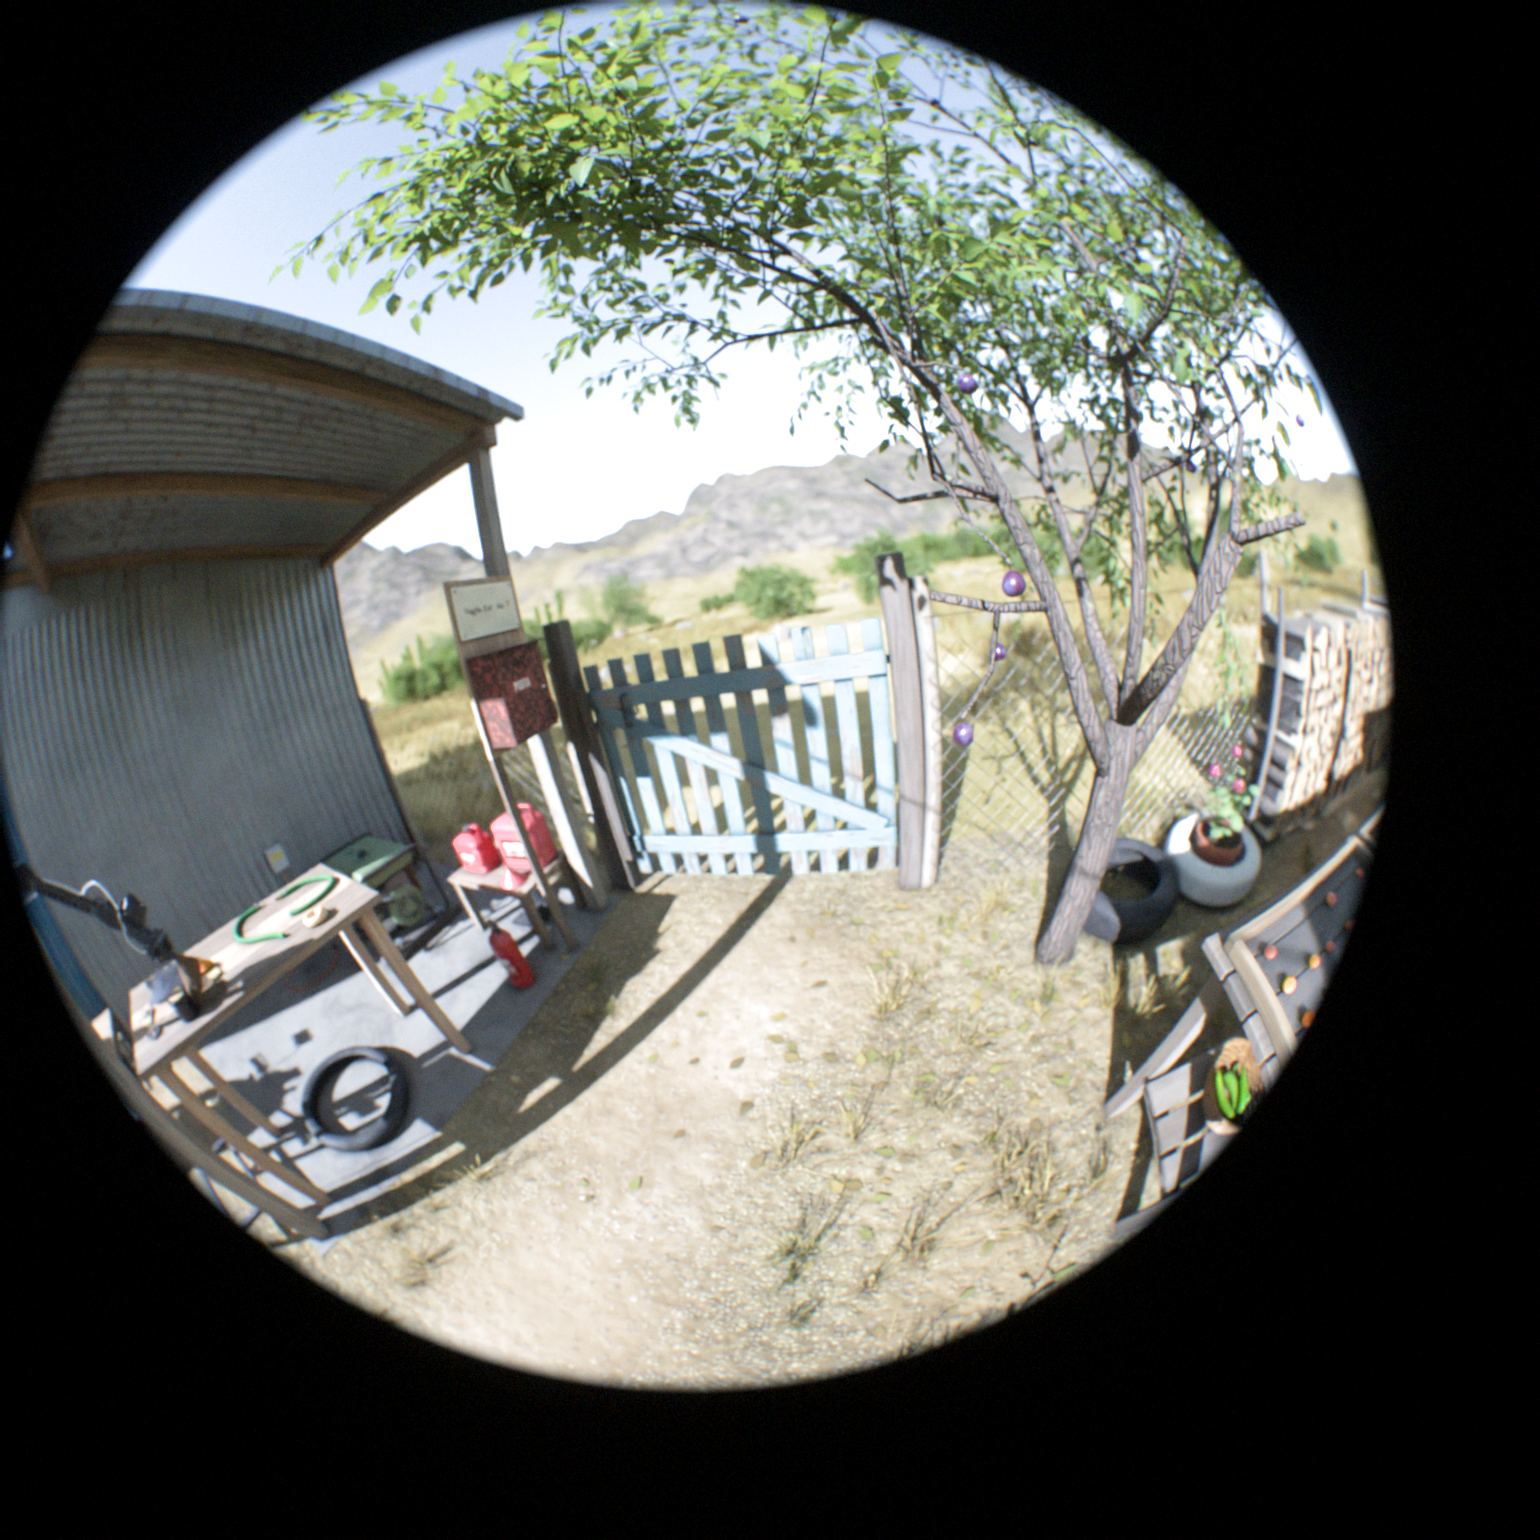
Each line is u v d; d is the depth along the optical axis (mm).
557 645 1881
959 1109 633
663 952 1647
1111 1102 343
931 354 1037
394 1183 456
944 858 1767
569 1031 1250
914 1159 535
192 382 410
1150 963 679
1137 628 678
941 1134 579
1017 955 1073
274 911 859
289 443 1062
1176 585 6007
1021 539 788
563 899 2136
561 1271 300
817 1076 922
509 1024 1278
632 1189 606
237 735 1510
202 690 1303
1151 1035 422
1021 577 424
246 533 1476
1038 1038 719
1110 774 793
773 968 1439
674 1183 625
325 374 791
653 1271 329
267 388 704
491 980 1534
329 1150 468
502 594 1627
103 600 616
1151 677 603
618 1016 1315
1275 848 517
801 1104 835
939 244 568
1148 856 991
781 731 1737
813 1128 705
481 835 1851
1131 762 756
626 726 1879
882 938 1430
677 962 1574
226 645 1466
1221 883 614
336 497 1549
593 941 1775
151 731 960
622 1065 1084
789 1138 727
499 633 1616
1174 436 461
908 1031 978
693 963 1553
